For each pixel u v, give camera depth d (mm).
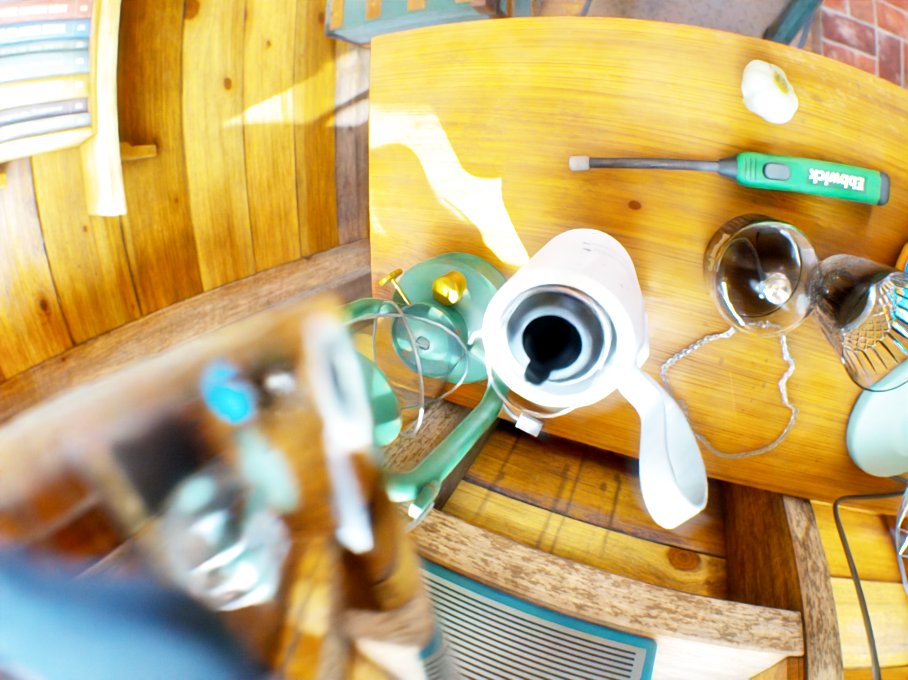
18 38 195
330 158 1032
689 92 225
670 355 314
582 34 243
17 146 259
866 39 447
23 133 264
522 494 510
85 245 499
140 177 565
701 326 291
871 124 155
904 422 182
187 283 732
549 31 253
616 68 244
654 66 229
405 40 308
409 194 375
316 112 927
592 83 258
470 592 251
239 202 804
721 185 242
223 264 810
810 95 176
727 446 313
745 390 288
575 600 234
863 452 221
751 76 174
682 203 263
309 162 966
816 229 213
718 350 290
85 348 533
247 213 834
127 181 543
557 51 258
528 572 259
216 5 549
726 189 241
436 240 382
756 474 305
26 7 179
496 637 216
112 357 591
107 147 362
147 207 599
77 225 475
